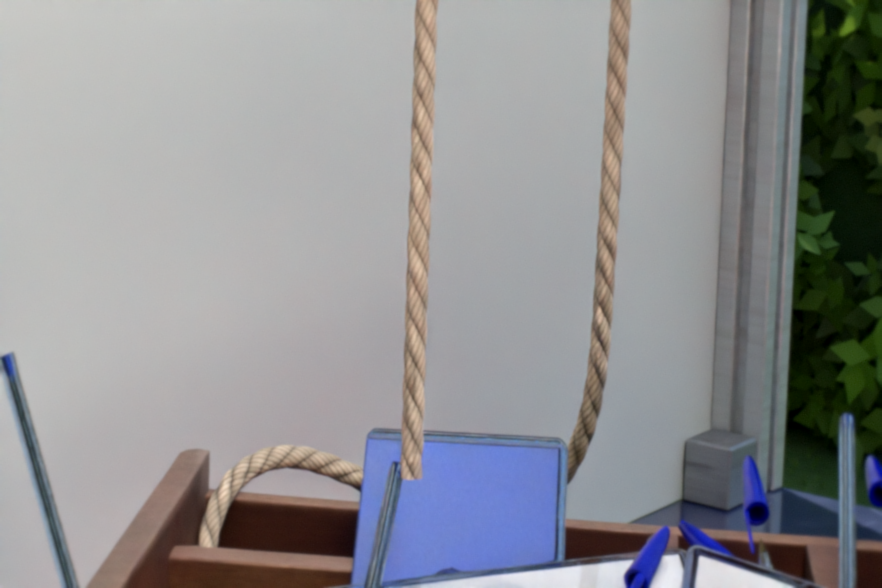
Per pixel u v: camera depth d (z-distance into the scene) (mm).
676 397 1554
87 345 1064
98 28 1048
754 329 1572
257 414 1175
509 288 1363
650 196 1495
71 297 1052
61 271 1044
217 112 1124
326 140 1200
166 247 1103
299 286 1193
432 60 754
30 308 1030
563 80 1391
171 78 1094
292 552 882
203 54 1111
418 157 757
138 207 1083
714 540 795
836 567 838
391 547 812
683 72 1515
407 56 1253
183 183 1108
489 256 1342
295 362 1197
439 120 1285
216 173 1128
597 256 830
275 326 1180
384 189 1247
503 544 812
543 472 833
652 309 1513
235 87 1134
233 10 1126
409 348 767
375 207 1242
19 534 1039
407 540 814
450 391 1322
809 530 1520
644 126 1479
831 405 5809
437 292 1300
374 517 821
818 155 5653
